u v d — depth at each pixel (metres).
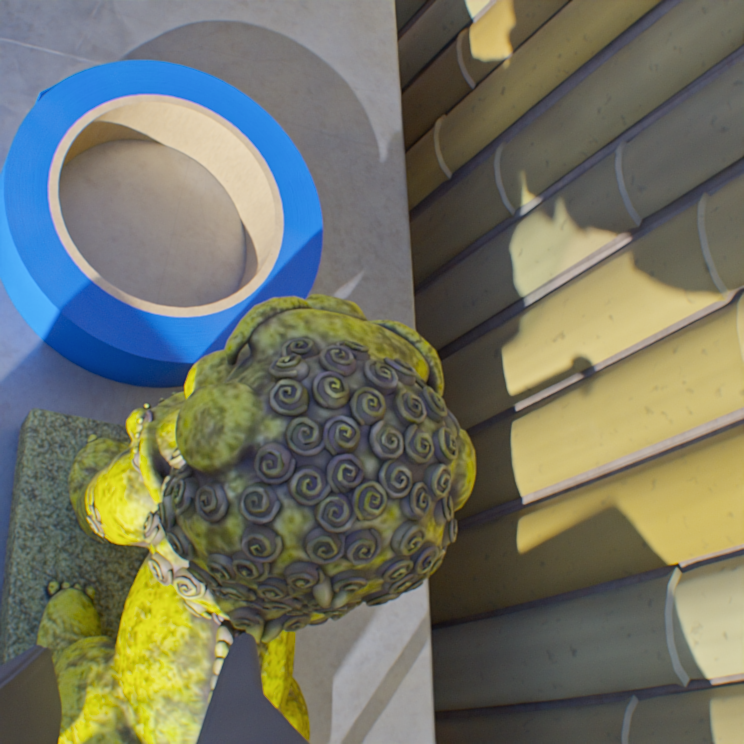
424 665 0.341
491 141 0.524
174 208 0.352
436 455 0.187
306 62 0.405
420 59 0.597
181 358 0.306
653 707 0.357
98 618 0.267
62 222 0.301
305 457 0.175
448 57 0.559
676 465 0.366
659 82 0.402
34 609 0.265
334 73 0.410
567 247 0.443
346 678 0.325
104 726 0.218
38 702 0.149
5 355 0.304
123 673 0.223
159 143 0.357
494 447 0.471
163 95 0.334
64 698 0.224
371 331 0.200
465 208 0.522
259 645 0.221
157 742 0.217
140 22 0.370
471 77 0.543
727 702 0.324
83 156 0.340
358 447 0.178
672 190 0.390
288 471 0.173
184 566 0.201
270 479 0.174
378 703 0.328
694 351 0.365
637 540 0.377
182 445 0.180
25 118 0.305
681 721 0.340
